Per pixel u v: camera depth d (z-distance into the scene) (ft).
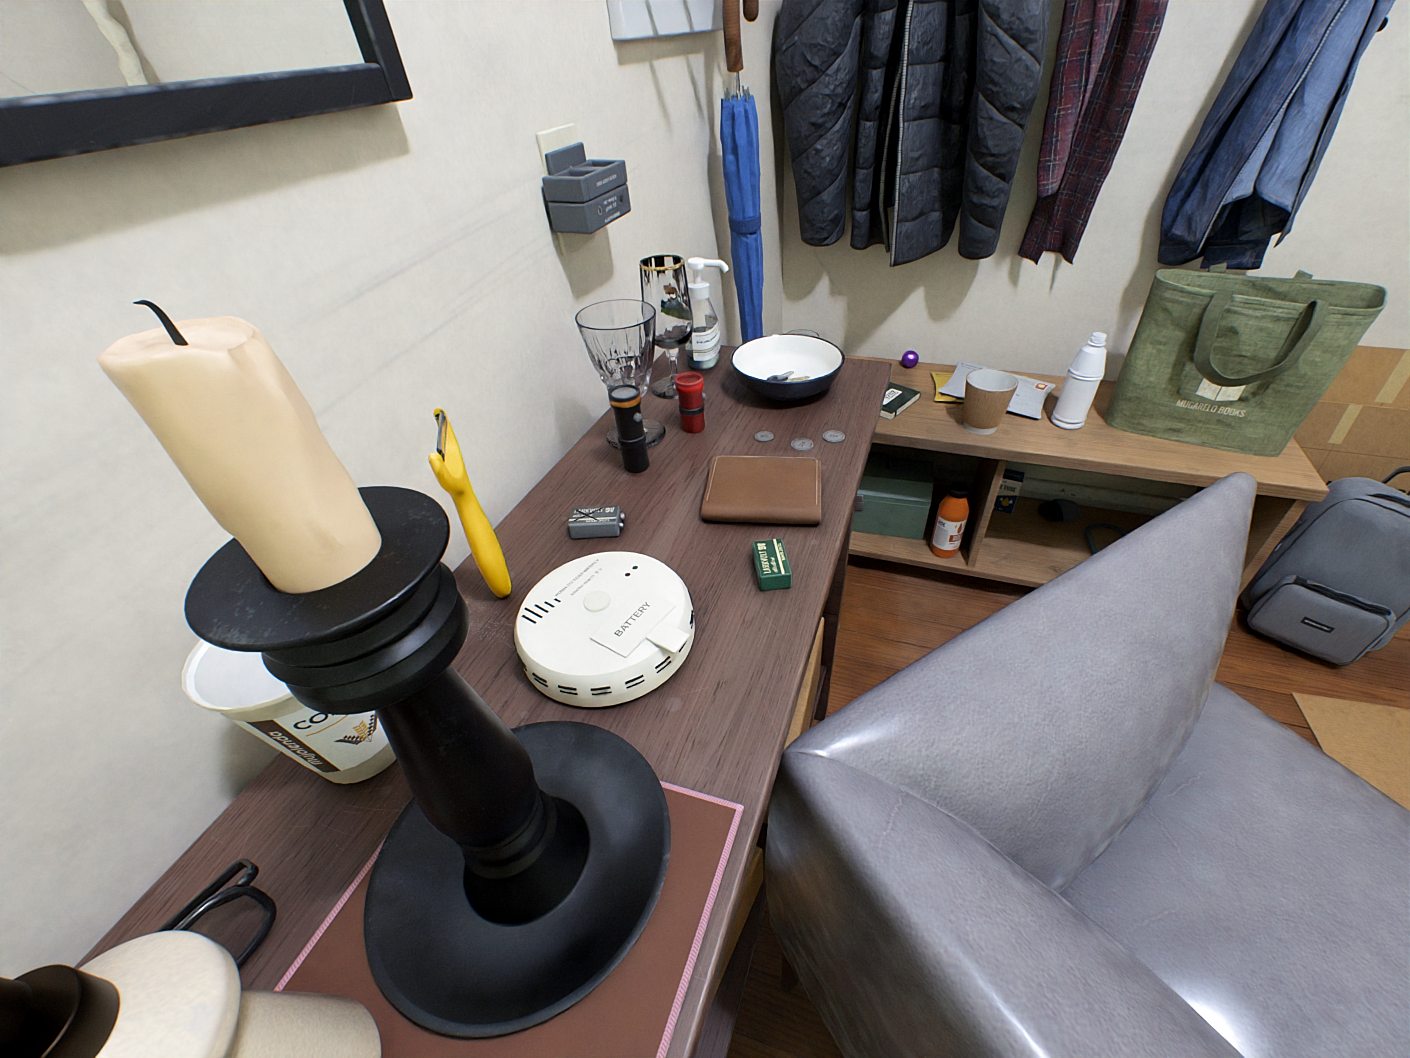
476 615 1.596
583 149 2.139
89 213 0.982
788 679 1.411
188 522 1.198
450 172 1.654
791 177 4.676
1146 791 1.877
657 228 2.858
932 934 1.226
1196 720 2.029
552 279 2.165
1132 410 4.105
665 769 1.252
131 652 1.145
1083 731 1.701
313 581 0.564
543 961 0.983
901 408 4.496
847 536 3.066
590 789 1.203
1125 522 5.334
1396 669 4.442
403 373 1.624
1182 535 2.115
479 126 1.722
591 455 2.163
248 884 1.016
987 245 4.155
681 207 3.063
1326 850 2.006
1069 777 1.670
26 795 1.036
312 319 1.362
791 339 2.571
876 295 5.051
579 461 2.137
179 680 1.233
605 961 0.960
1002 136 3.587
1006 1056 1.093
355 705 0.617
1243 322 3.507
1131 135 3.921
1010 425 4.326
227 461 0.473
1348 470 4.641
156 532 1.149
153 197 1.056
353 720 1.132
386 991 0.938
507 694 1.405
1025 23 3.185
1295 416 3.726
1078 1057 1.077
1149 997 1.243
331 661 0.578
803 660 1.453
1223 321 3.548
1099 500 5.555
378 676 0.617
